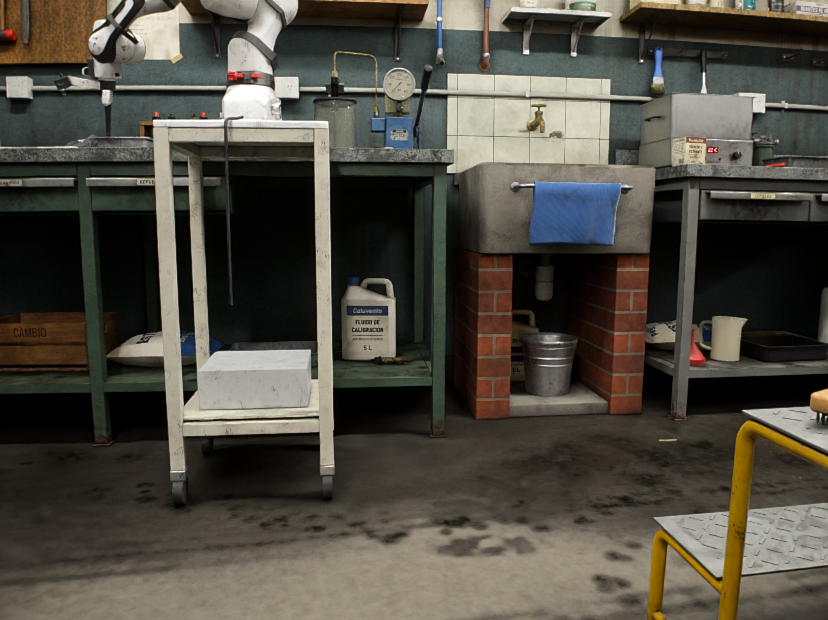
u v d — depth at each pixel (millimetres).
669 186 2243
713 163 2307
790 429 682
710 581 823
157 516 1477
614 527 1434
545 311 2720
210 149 1763
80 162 1824
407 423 2196
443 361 2020
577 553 1320
